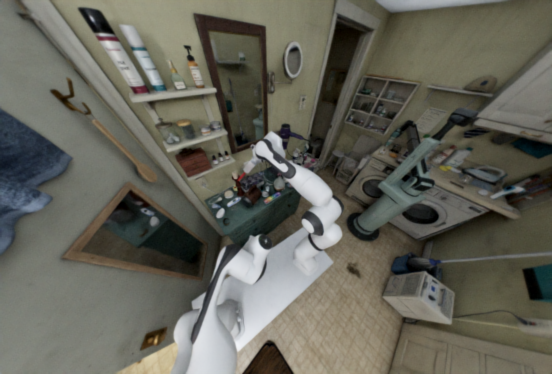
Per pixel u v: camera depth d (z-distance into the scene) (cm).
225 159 98.2
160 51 52.5
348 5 94.4
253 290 86.1
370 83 175.9
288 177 50.7
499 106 101.6
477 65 113.8
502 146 124.0
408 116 164.5
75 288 37.0
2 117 28.2
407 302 108.6
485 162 136.3
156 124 60.6
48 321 31.5
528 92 90.7
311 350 107.5
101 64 45.3
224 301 80.8
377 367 101.8
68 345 34.1
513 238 97.3
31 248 30.5
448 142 149.6
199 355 26.0
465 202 124.6
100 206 45.8
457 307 96.0
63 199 36.9
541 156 105.5
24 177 30.4
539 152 105.7
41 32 35.6
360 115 204.3
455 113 84.4
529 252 84.4
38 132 33.6
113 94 50.1
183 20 51.6
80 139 42.2
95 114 47.1
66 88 39.9
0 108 28.1
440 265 133.9
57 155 36.1
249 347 107.5
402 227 185.5
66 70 40.2
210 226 143.3
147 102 56.3
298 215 201.9
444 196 133.0
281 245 107.8
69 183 38.5
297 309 125.9
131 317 51.1
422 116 155.0
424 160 118.8
